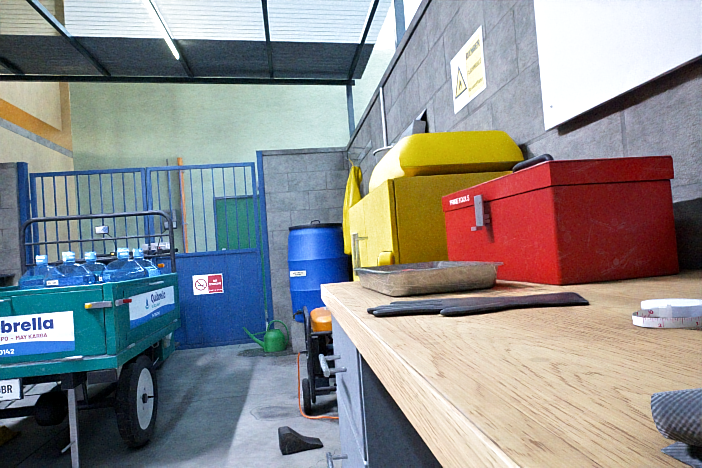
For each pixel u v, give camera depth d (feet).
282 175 16.656
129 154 27.226
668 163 2.493
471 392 0.803
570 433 0.608
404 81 8.691
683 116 2.740
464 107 5.967
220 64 16.194
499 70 4.957
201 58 15.642
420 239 4.206
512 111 4.745
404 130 8.941
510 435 0.616
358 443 2.582
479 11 5.338
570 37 3.564
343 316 2.240
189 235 27.472
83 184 26.859
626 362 0.914
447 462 0.773
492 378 0.875
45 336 6.840
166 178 27.425
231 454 7.646
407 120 8.675
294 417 9.161
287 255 16.575
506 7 4.716
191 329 16.380
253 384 11.775
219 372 13.306
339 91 28.865
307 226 14.647
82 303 6.920
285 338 16.462
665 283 2.140
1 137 20.118
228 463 7.317
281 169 16.659
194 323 16.399
